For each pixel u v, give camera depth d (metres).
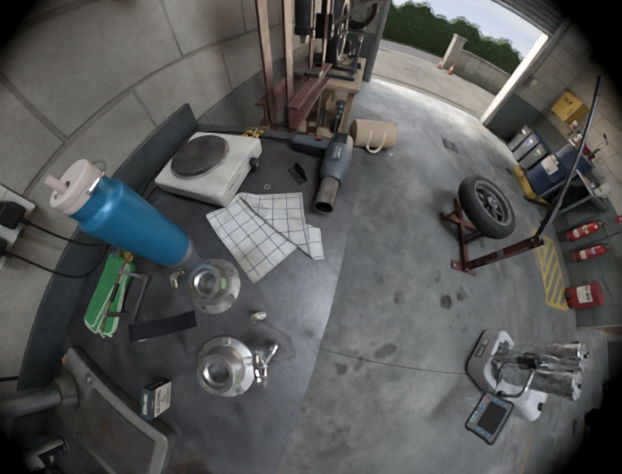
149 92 0.333
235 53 0.552
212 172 0.354
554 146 1.337
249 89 0.766
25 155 0.127
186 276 0.318
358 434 0.761
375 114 2.122
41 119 0.133
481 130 2.283
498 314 1.015
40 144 0.147
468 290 1.124
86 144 0.240
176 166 0.348
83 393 0.173
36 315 0.175
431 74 3.629
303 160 0.444
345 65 1.303
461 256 1.236
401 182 1.573
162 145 0.438
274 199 0.388
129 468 0.124
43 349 0.175
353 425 0.791
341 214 0.375
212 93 0.557
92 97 0.208
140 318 0.278
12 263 0.133
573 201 1.088
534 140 1.536
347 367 0.956
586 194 0.882
